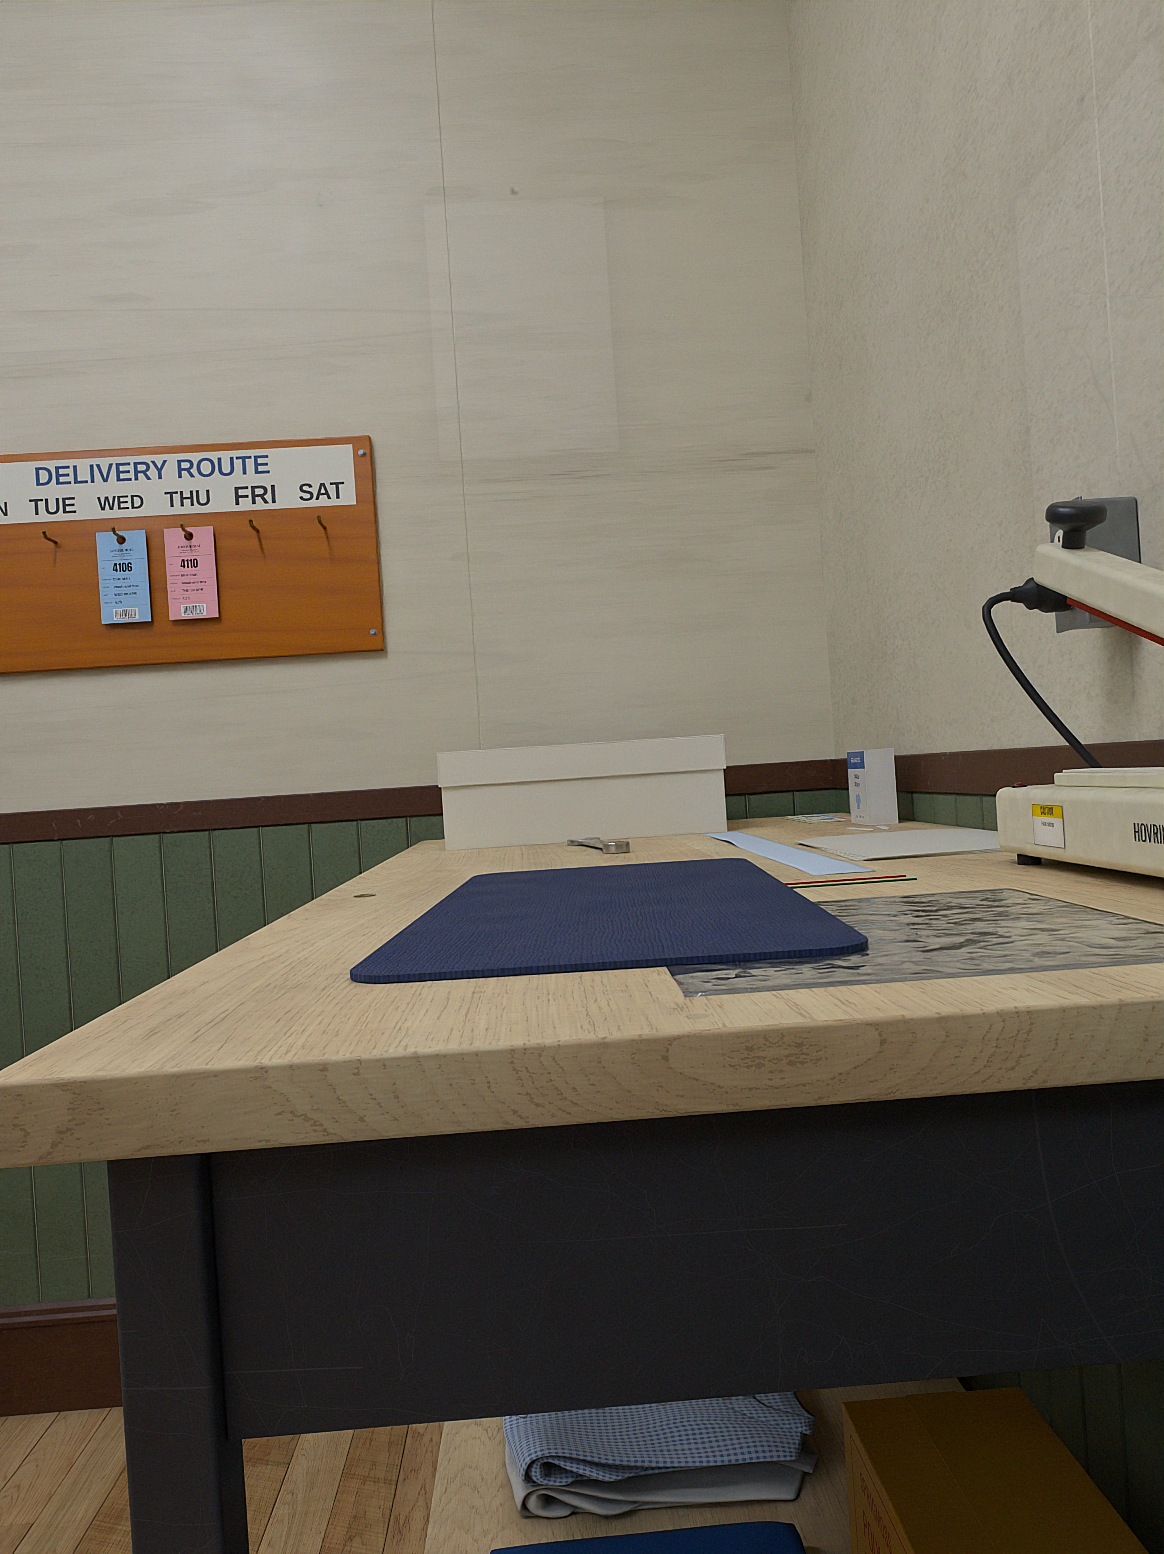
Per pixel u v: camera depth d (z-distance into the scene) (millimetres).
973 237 1246
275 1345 446
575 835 1587
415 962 579
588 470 1959
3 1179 1914
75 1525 1602
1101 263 981
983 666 1296
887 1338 455
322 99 1943
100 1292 1920
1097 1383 1119
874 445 1641
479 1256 449
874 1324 455
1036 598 960
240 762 1935
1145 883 735
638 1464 1200
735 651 1968
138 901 1924
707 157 1968
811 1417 1289
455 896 899
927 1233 456
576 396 1958
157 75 1932
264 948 699
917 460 1468
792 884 861
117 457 1912
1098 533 946
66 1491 1682
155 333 1931
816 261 1886
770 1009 435
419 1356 448
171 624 1915
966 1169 456
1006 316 1176
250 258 1937
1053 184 1057
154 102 1932
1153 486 923
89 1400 1907
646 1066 407
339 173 1944
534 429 1955
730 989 478
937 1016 411
